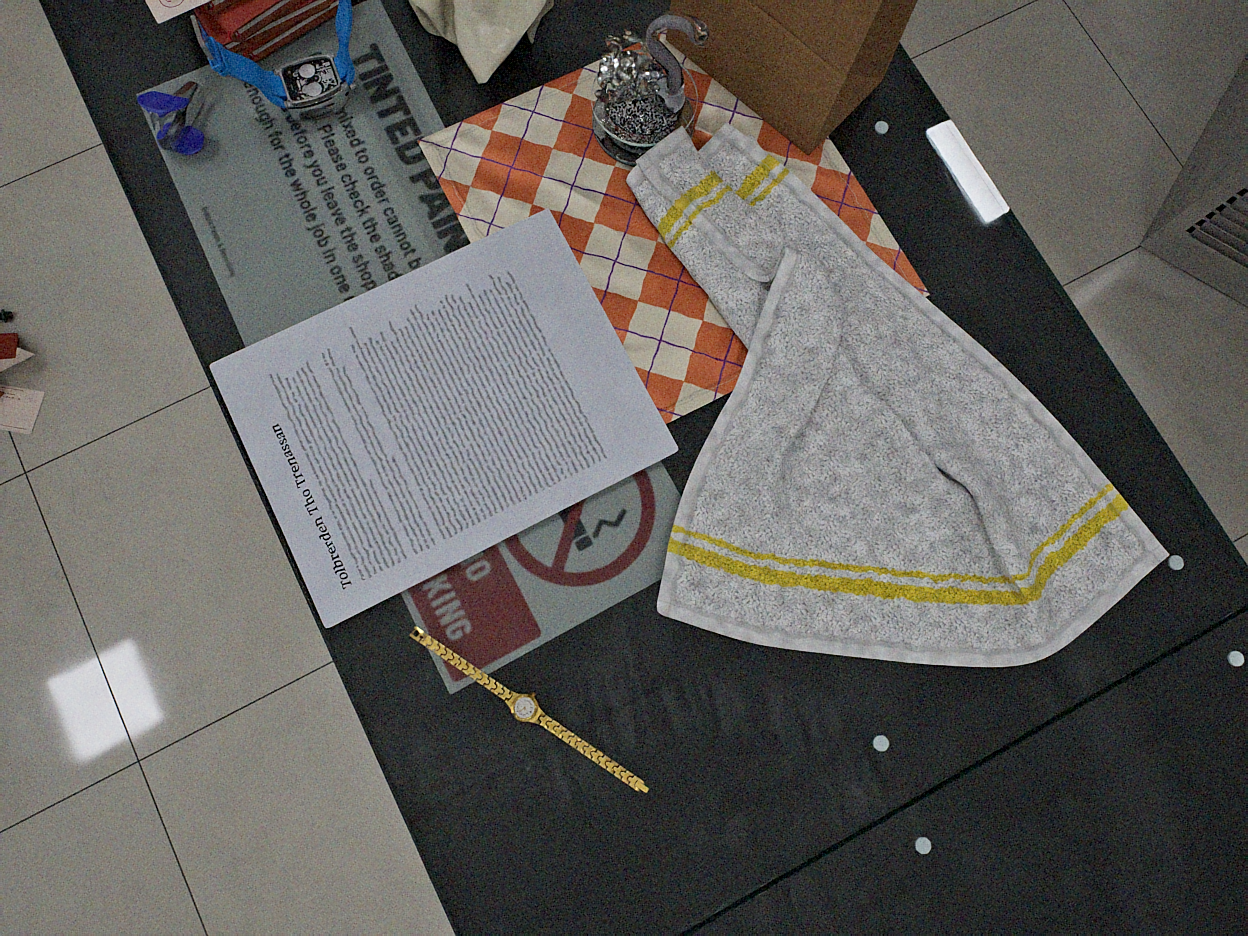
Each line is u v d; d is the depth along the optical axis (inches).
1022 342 25.84
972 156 26.86
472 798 22.88
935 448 23.78
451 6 25.97
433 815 22.78
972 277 26.24
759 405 24.46
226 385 24.69
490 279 25.47
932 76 73.46
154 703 61.71
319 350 24.95
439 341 25.08
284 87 25.86
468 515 24.03
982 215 26.68
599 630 23.85
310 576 23.60
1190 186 66.93
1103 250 70.39
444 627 23.76
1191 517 24.82
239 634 62.81
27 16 73.10
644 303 25.42
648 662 23.70
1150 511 24.83
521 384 24.83
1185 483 24.96
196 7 26.12
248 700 61.87
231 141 26.71
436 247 26.10
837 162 26.50
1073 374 25.66
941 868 22.73
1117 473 25.05
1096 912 22.58
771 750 23.27
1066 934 22.45
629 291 25.49
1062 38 74.47
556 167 26.29
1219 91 73.66
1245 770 23.39
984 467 24.17
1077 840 22.94
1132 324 69.09
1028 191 71.37
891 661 23.82
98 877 59.26
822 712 23.50
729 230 24.87
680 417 25.16
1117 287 69.73
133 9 27.65
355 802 60.57
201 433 65.87
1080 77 73.70
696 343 25.19
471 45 25.53
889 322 24.87
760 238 24.99
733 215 25.04
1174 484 25.01
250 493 64.98
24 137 70.75
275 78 25.84
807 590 23.63
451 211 26.35
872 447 23.88
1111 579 23.84
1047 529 24.10
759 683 23.63
